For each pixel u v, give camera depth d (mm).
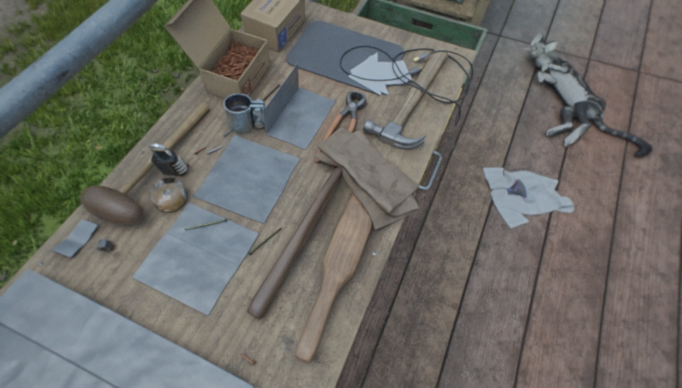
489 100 2061
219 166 872
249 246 778
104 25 731
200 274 750
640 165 1865
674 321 1524
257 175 861
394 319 1507
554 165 1863
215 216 811
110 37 743
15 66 5613
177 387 633
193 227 794
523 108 2037
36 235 4369
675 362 1455
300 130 925
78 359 652
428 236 1678
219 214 815
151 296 731
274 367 673
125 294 733
